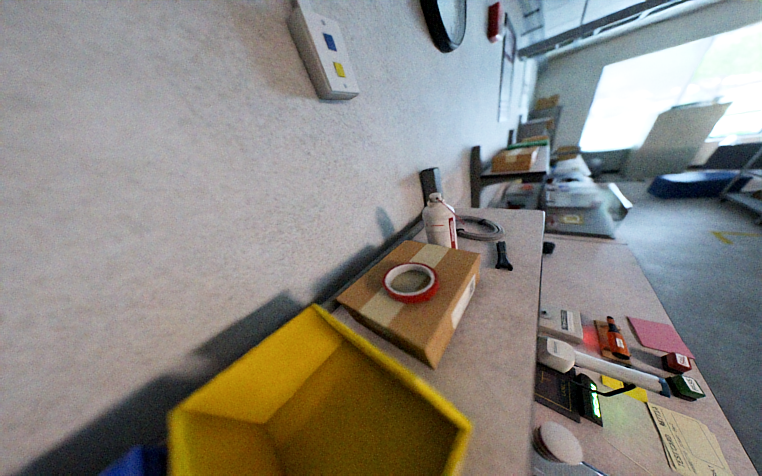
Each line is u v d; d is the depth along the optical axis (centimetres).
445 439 17.4
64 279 16.8
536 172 93.3
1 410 15.6
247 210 26.7
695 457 37.1
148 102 18.6
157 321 21.7
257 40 24.4
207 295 24.8
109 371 19.6
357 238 45.5
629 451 39.3
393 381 22.5
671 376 48.2
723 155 245.4
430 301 23.7
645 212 237.6
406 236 52.8
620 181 335.9
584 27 139.2
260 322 30.8
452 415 13.7
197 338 24.8
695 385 42.4
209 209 23.5
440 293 24.6
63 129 15.6
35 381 16.5
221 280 25.8
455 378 21.9
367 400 21.3
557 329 59.7
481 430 17.7
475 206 124.3
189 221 22.3
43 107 14.8
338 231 40.5
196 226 22.9
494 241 45.5
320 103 32.5
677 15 247.9
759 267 144.2
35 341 16.2
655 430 41.1
